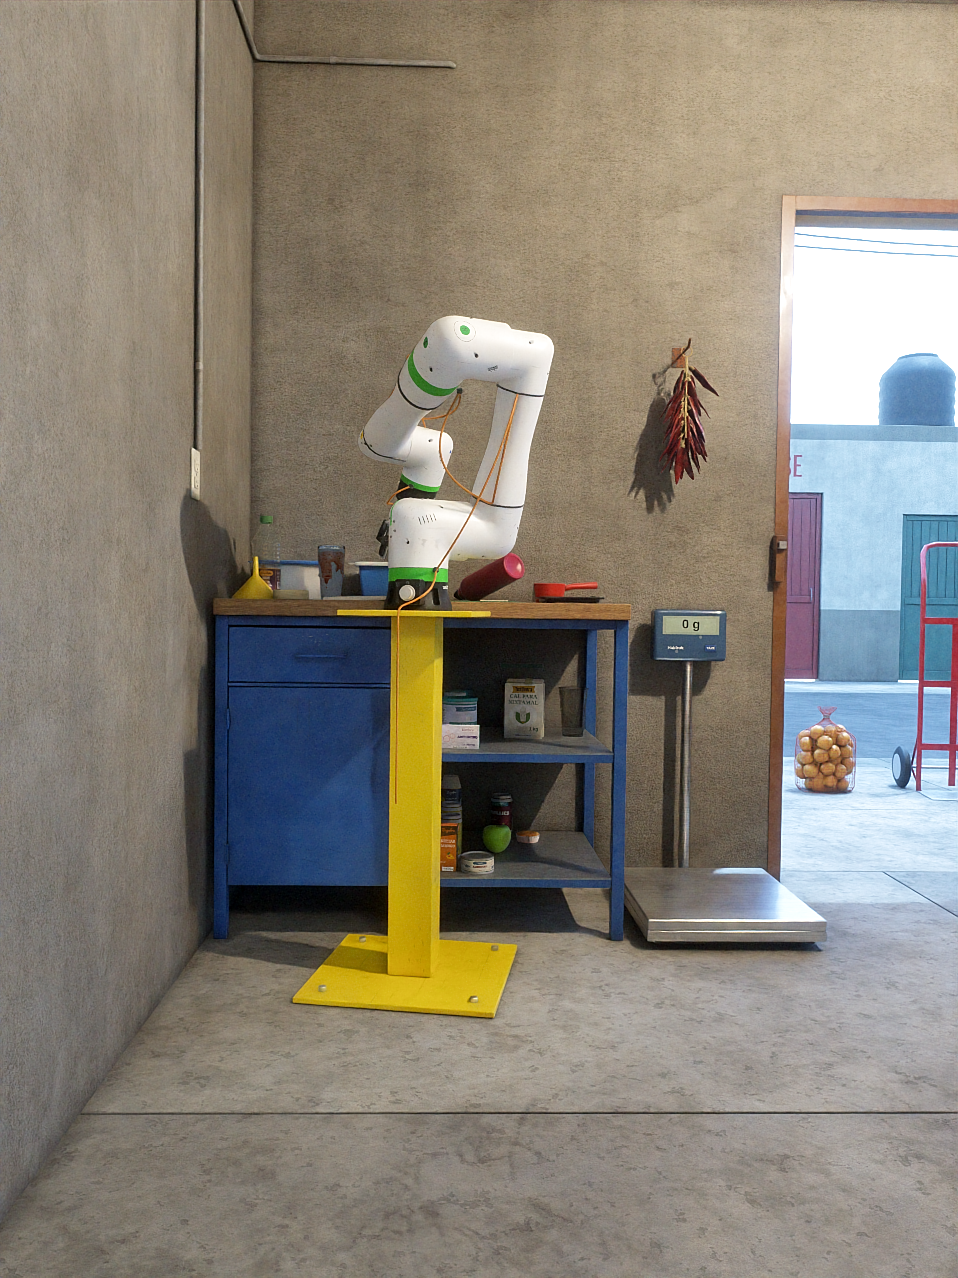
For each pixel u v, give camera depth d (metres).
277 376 3.073
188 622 2.350
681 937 2.512
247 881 2.557
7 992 1.389
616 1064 1.883
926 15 3.097
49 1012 1.539
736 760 3.150
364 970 2.315
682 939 2.512
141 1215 1.398
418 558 2.234
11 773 1.393
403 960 2.281
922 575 4.831
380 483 3.092
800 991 2.259
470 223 3.076
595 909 2.859
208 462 2.528
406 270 3.075
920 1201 1.456
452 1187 1.476
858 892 3.070
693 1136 1.628
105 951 1.794
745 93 3.089
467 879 2.577
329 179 3.060
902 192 3.112
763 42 3.085
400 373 2.248
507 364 2.139
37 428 1.467
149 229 2.004
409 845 2.272
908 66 3.101
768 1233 1.376
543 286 3.088
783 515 3.128
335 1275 1.278
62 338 1.558
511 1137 1.618
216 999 2.168
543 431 3.102
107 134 1.751
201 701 2.486
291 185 3.057
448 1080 1.810
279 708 2.546
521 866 2.695
